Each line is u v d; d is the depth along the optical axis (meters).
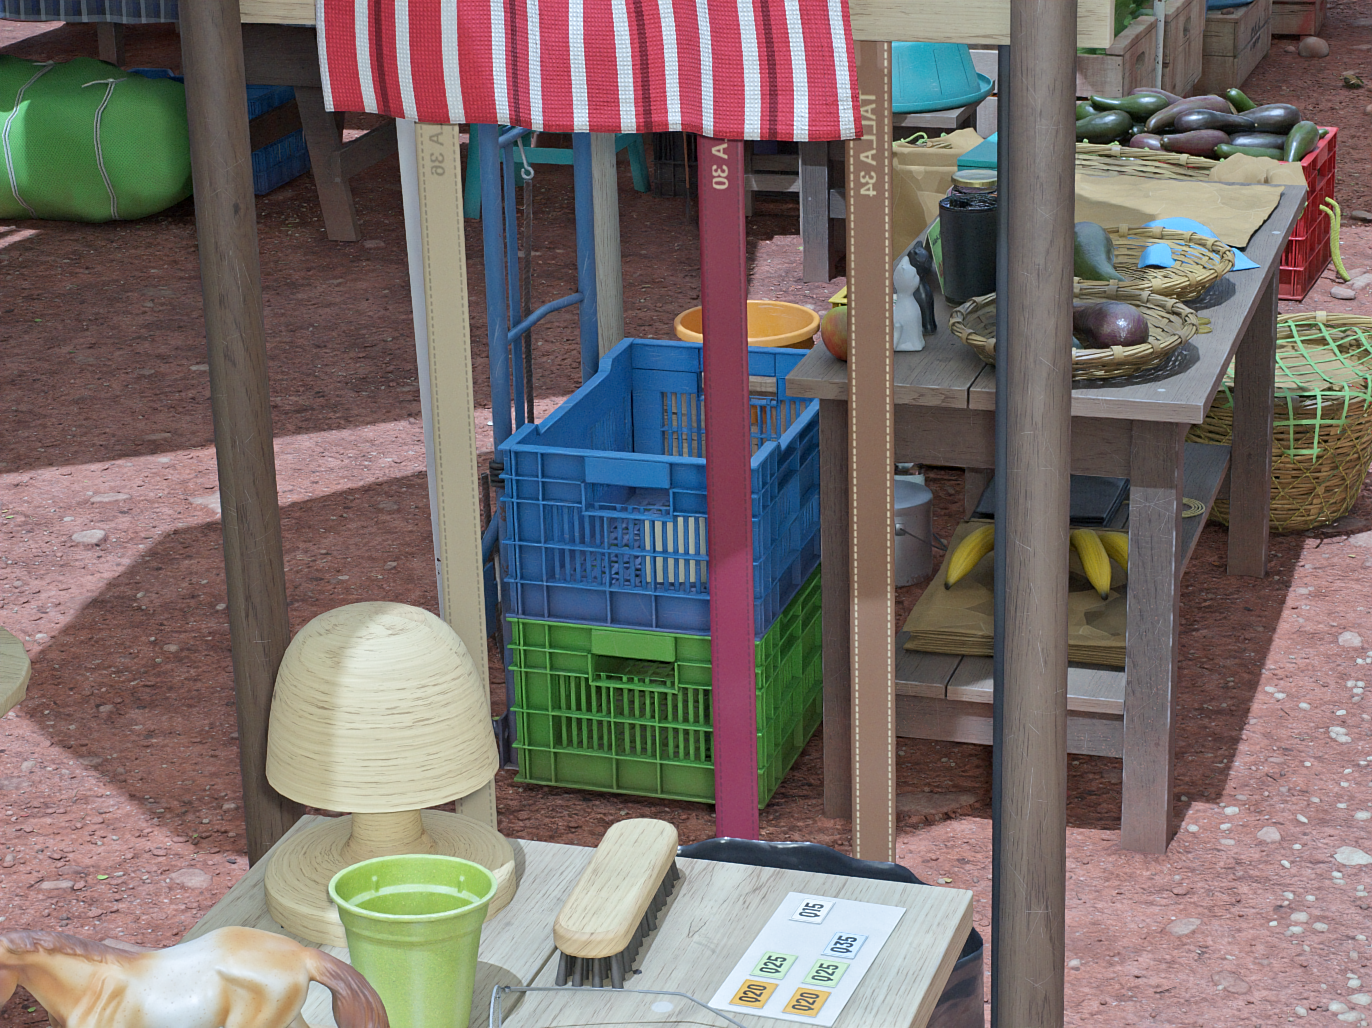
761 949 1.733
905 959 1.719
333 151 6.548
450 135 2.208
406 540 4.763
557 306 3.978
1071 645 3.674
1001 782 2.250
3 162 6.757
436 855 1.680
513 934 1.762
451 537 2.323
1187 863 3.598
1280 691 4.086
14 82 6.797
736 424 2.216
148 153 6.713
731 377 2.205
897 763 3.896
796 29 1.964
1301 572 4.511
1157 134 6.049
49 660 4.305
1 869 3.667
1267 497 4.454
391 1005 1.620
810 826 3.724
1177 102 6.039
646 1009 1.671
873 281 2.146
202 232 2.187
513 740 3.891
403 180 3.509
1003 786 2.151
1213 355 3.546
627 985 1.699
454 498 2.310
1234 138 5.991
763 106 1.984
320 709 1.726
